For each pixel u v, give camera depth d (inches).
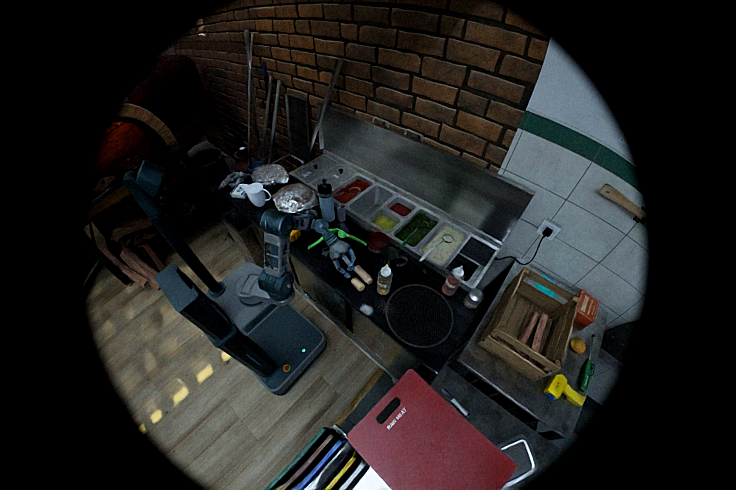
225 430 59.88
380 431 27.67
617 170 31.11
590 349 39.10
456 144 48.10
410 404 29.53
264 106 85.86
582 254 42.76
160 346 72.85
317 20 50.19
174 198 98.54
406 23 39.24
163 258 94.66
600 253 40.09
